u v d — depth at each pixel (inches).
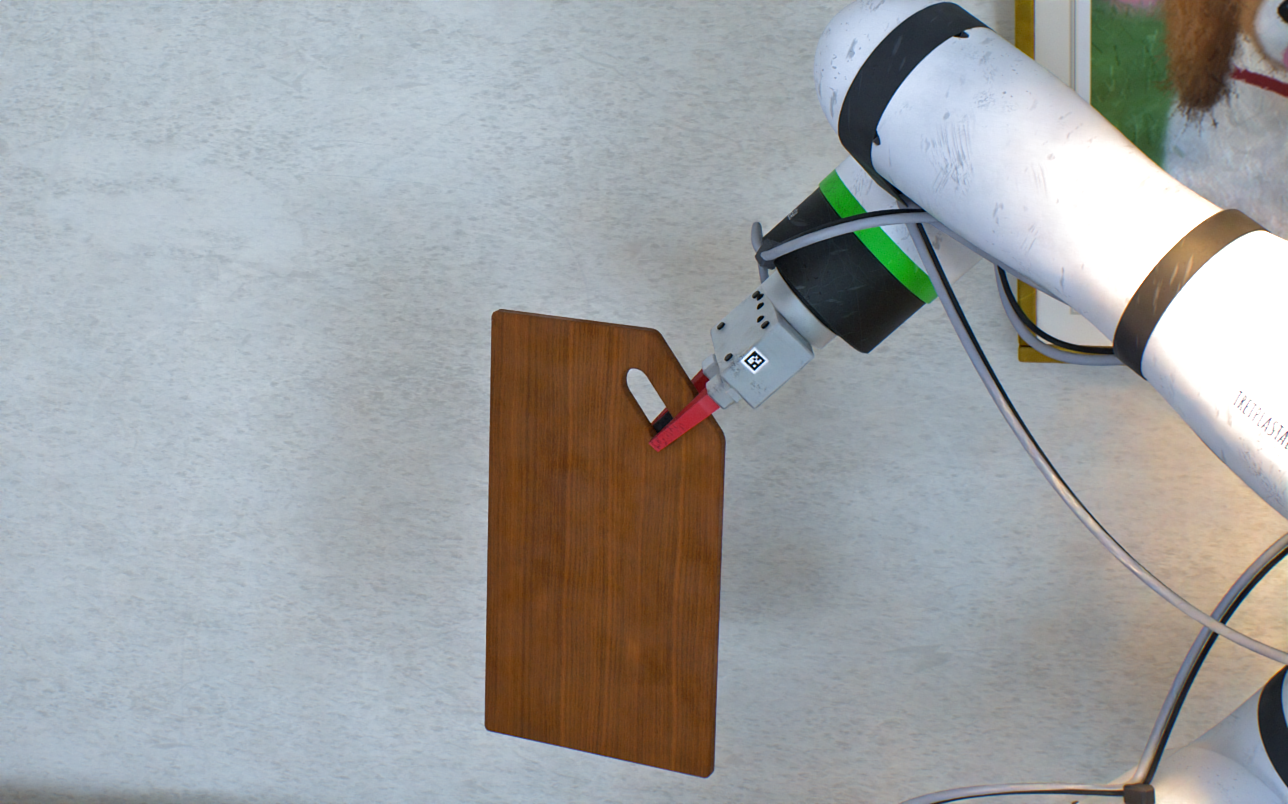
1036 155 50.76
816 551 71.80
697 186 69.10
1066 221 50.24
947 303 56.49
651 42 68.09
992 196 51.21
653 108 68.72
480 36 69.54
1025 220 50.81
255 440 76.27
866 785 73.90
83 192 75.12
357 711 78.52
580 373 61.94
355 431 75.09
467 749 77.75
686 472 61.05
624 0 67.91
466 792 78.30
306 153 72.41
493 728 65.03
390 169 71.77
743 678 73.94
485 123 70.39
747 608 73.11
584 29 68.54
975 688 71.76
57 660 81.39
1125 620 69.66
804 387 70.18
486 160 70.76
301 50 71.34
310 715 79.11
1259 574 59.98
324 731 79.15
